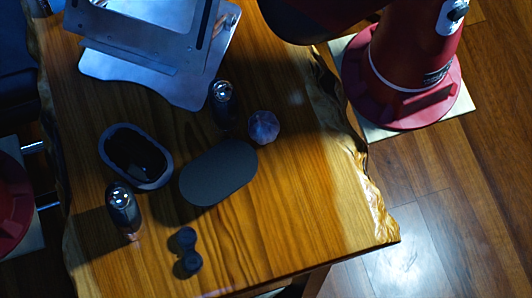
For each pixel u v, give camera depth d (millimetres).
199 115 1474
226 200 1424
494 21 2424
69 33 1519
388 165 2265
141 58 1360
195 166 1395
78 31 1370
